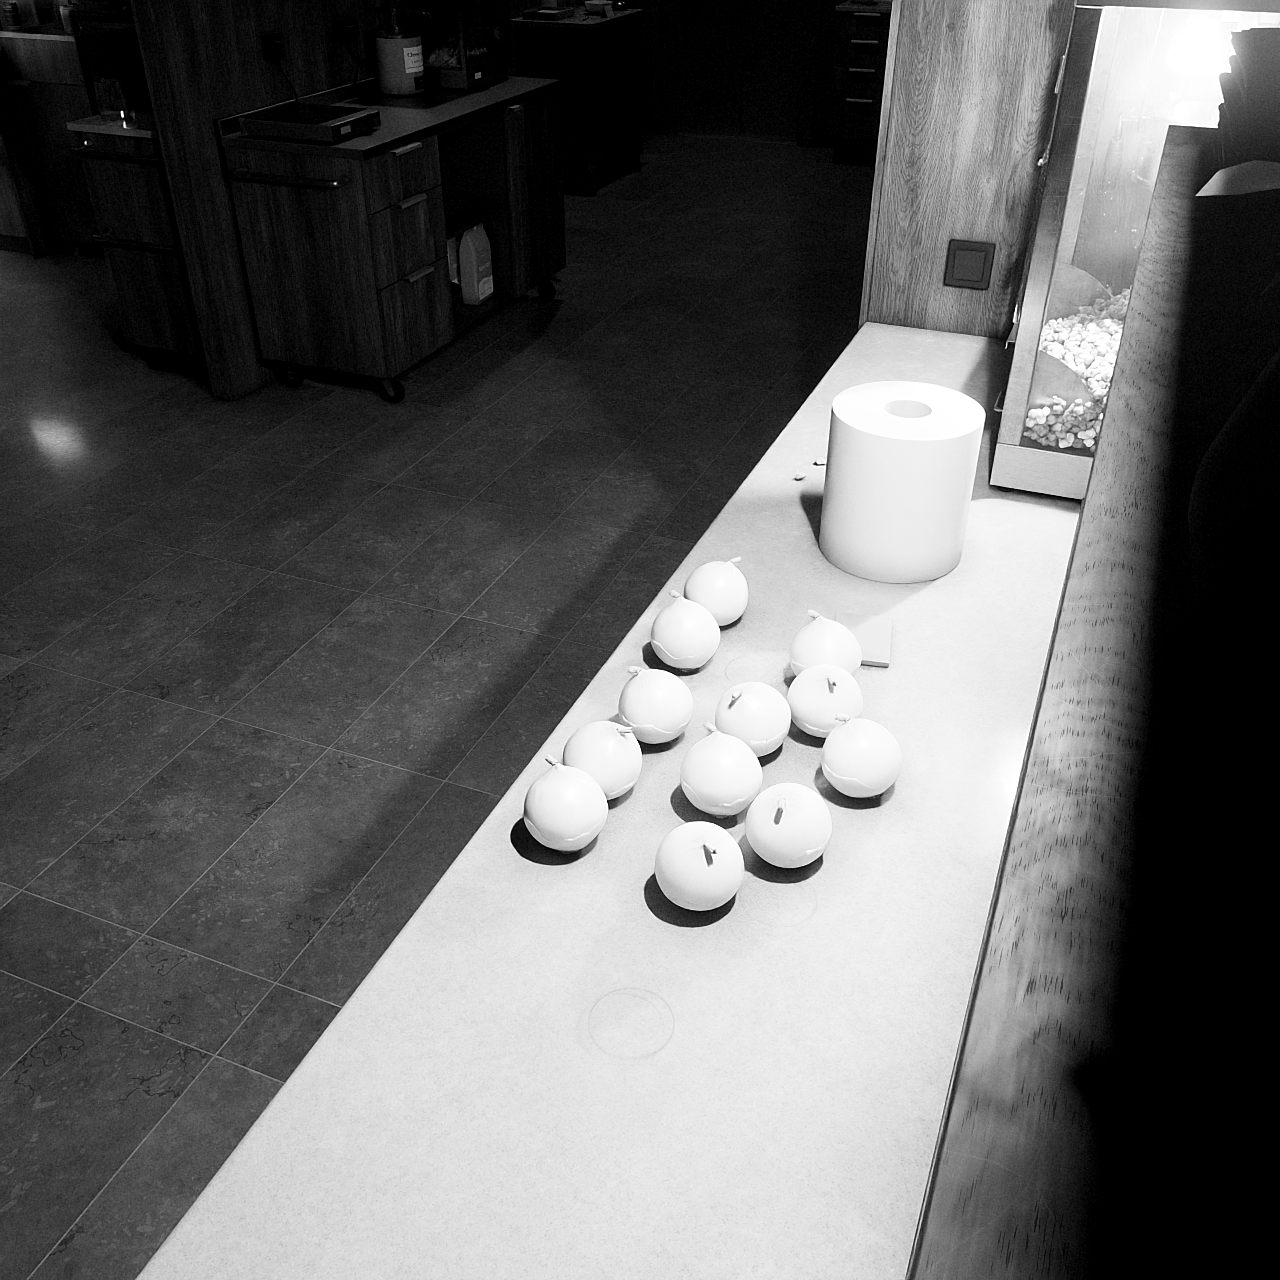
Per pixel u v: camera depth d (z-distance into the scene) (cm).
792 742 126.7
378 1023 96.6
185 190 400.3
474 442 410.2
